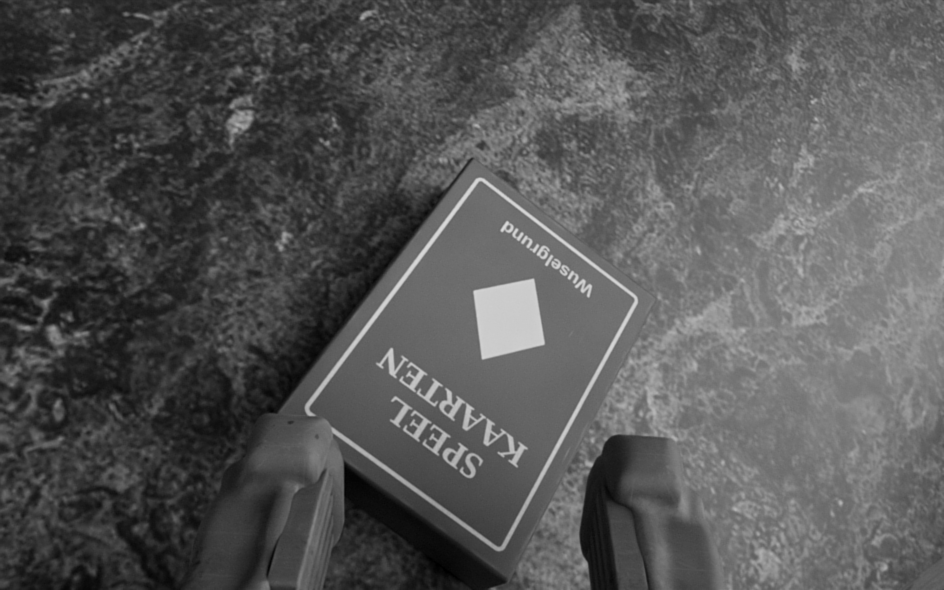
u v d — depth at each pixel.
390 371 0.217
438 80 0.281
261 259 0.237
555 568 0.236
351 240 0.249
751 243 0.307
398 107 0.272
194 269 0.229
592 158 0.294
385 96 0.271
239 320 0.228
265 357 0.227
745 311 0.295
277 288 0.235
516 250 0.245
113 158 0.231
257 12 0.265
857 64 0.367
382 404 0.214
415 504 0.208
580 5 0.318
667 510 0.178
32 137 0.225
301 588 0.157
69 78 0.235
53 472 0.199
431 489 0.210
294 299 0.236
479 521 0.212
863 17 0.381
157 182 0.234
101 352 0.213
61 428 0.203
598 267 0.254
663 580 0.164
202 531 0.167
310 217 0.247
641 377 0.269
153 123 0.239
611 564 0.167
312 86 0.263
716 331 0.287
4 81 0.228
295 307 0.235
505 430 0.223
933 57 0.391
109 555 0.197
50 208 0.220
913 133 0.365
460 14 0.295
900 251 0.335
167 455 0.210
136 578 0.198
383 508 0.213
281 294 0.235
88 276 0.218
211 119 0.246
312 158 0.254
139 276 0.223
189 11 0.256
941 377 0.318
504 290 0.239
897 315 0.321
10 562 0.189
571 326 0.243
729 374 0.282
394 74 0.276
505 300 0.238
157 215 0.230
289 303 0.235
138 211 0.229
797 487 0.276
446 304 0.230
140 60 0.245
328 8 0.275
